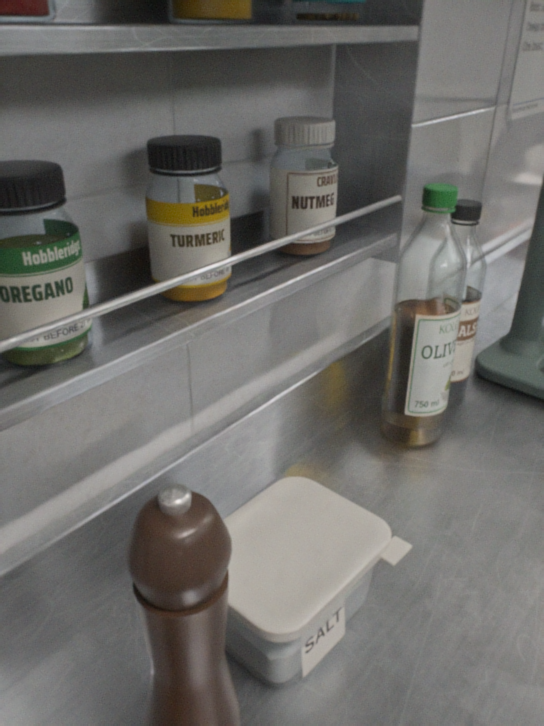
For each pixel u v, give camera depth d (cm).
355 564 46.1
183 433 56.5
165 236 41.2
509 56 87.0
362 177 59.4
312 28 41.3
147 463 53.9
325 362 69.4
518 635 50.2
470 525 61.2
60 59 37.5
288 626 41.4
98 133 40.9
